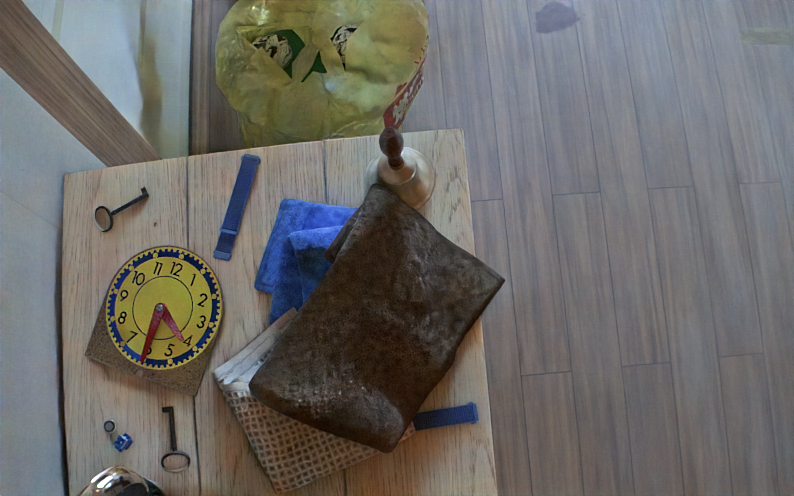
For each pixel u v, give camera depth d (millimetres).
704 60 1871
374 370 962
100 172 1033
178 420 988
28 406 914
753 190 1825
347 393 949
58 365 1009
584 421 1749
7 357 872
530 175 1825
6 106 885
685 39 1878
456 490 978
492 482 980
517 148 1834
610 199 1818
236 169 1034
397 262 961
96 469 978
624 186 1823
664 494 1727
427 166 1025
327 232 982
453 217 1026
